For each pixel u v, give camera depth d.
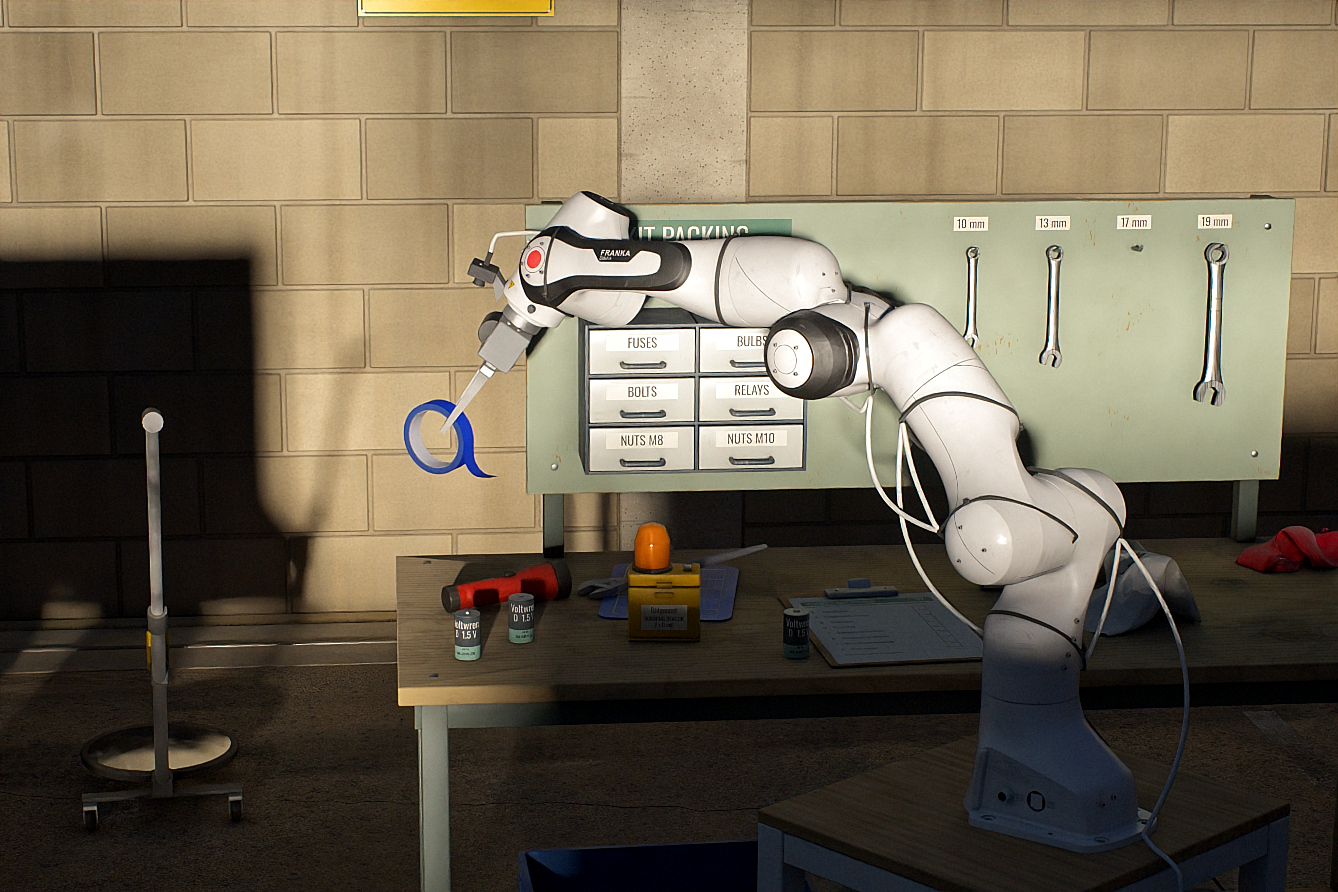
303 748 5.360
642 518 6.318
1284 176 6.295
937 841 2.884
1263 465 3.868
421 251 6.118
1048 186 6.241
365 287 6.129
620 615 3.510
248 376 6.141
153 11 5.931
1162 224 3.769
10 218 6.001
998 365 3.791
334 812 5.006
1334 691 3.373
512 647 3.377
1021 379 3.799
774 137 6.145
